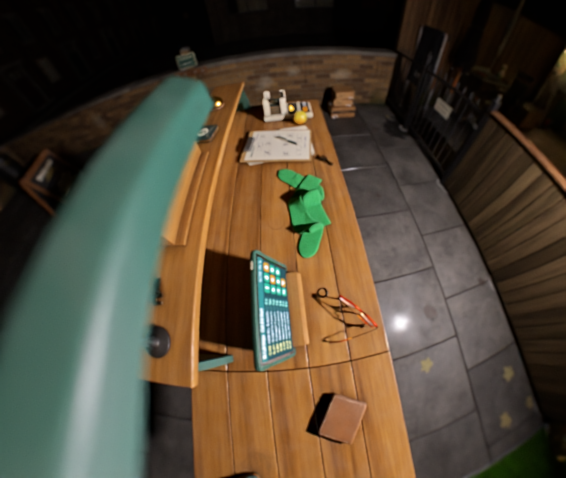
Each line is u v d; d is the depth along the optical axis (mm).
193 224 455
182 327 305
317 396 345
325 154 859
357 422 290
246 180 773
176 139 120
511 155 1052
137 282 68
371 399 333
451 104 2930
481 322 1083
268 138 912
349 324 459
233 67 2283
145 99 121
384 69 2564
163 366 252
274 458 244
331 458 245
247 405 324
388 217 1729
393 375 365
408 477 199
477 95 2366
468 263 1401
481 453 519
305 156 830
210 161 597
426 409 778
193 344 290
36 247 1355
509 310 1032
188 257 401
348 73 2594
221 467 219
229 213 678
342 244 606
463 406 740
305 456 249
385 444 257
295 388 358
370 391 346
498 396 720
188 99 142
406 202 1832
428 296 1275
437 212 1743
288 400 338
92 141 2513
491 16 1753
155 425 667
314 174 787
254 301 342
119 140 90
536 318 793
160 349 265
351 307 487
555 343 621
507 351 899
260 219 670
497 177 1207
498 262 1206
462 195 1639
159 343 270
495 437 558
